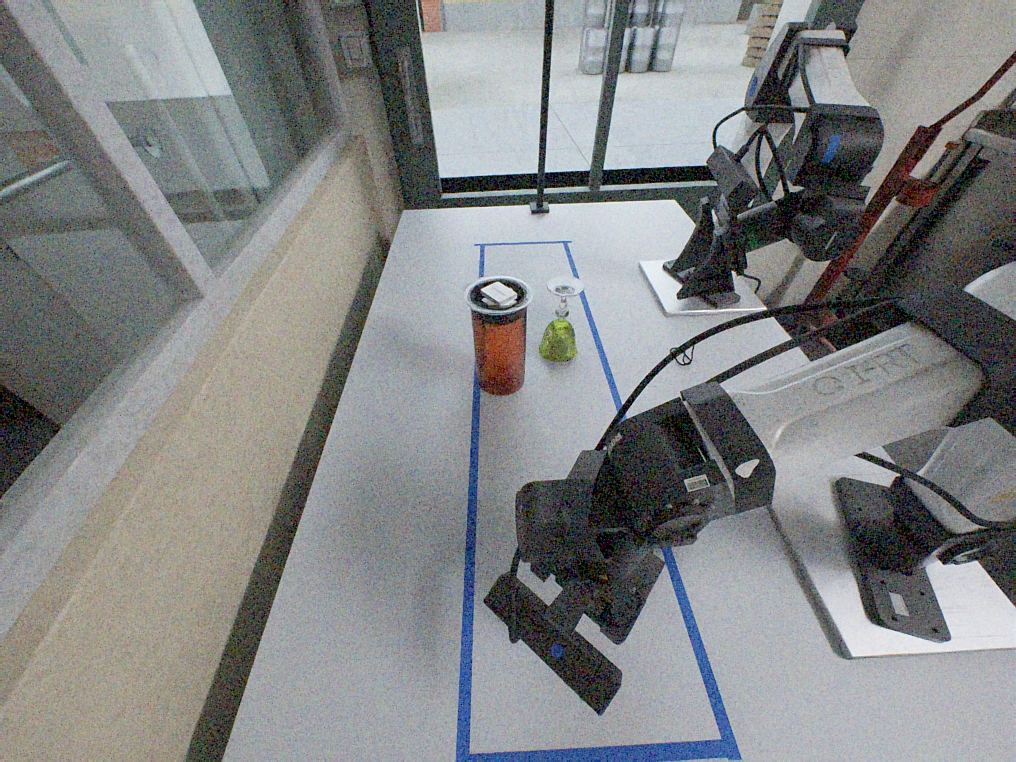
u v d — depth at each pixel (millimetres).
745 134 682
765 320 834
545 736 390
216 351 552
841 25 524
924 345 200
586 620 459
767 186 1446
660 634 447
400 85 1162
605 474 304
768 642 438
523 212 1238
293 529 704
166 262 522
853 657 418
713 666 425
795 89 538
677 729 390
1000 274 198
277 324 692
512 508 558
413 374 750
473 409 685
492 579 493
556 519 277
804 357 753
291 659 440
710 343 788
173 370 500
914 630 423
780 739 383
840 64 496
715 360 754
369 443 642
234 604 536
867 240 1694
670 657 432
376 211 1397
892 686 408
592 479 289
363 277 1202
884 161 1451
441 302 911
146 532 408
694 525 249
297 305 770
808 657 428
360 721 401
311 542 531
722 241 521
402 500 571
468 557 512
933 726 385
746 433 225
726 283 582
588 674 301
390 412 686
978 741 376
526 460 611
